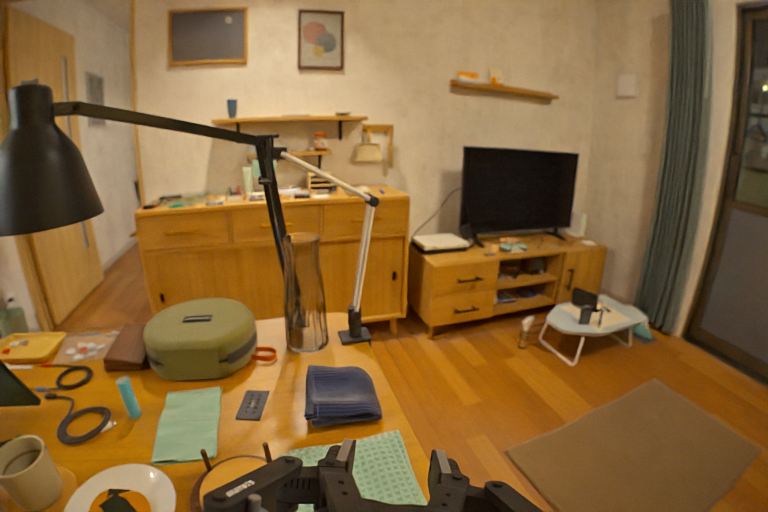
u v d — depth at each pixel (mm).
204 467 379
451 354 1866
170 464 374
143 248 1485
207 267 1607
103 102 2831
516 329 2101
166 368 514
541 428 1325
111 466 354
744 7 1256
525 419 1382
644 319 1755
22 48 1479
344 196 1732
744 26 1316
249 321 601
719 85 1492
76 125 2217
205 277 1617
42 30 1641
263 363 597
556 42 2184
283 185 1989
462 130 2192
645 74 1946
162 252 1520
